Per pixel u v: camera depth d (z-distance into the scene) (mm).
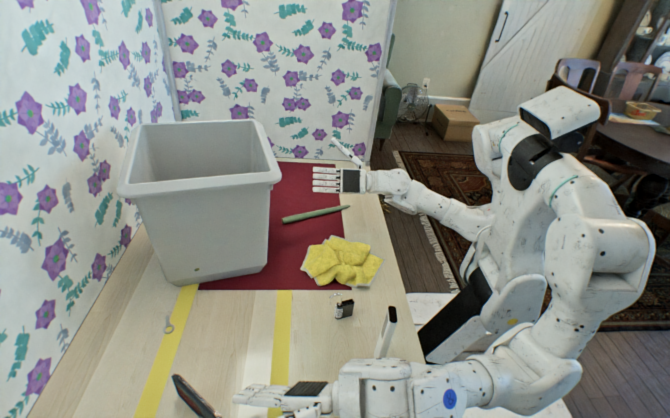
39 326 653
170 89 1255
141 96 1037
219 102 1317
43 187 651
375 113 1381
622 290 615
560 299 662
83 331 772
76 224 752
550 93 733
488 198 2782
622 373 1660
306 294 918
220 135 942
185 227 766
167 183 678
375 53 1259
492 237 962
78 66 740
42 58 637
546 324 694
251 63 1243
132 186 658
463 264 1122
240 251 868
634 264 609
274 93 1315
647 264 604
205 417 624
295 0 1138
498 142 900
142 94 1043
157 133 885
